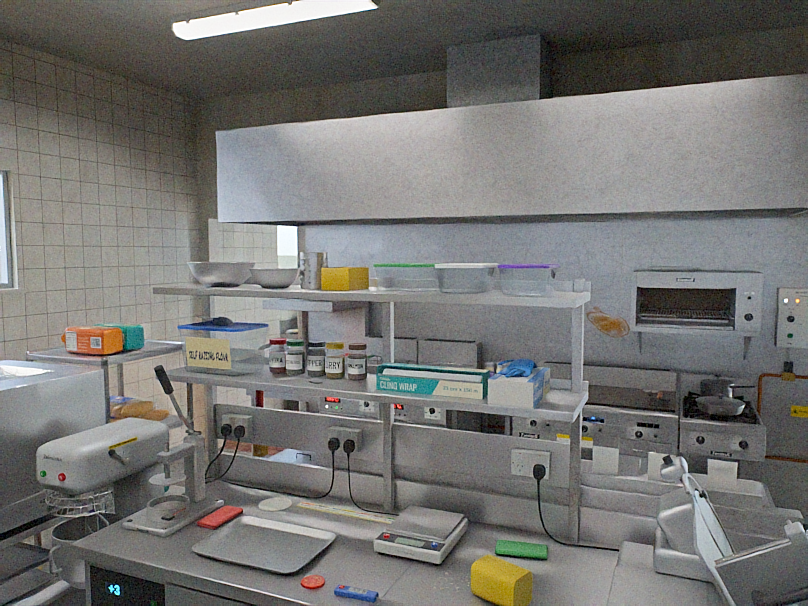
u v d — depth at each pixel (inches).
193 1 132.71
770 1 133.61
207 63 176.04
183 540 76.75
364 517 82.82
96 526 89.98
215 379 83.33
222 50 164.72
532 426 146.46
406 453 84.37
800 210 129.15
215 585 67.42
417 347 185.22
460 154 139.96
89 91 179.63
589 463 97.64
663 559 63.27
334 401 167.38
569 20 143.77
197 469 85.65
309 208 156.12
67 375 100.06
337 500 88.90
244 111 210.77
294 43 159.17
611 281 168.86
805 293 148.93
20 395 92.41
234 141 163.38
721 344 159.63
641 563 65.96
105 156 185.17
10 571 96.39
